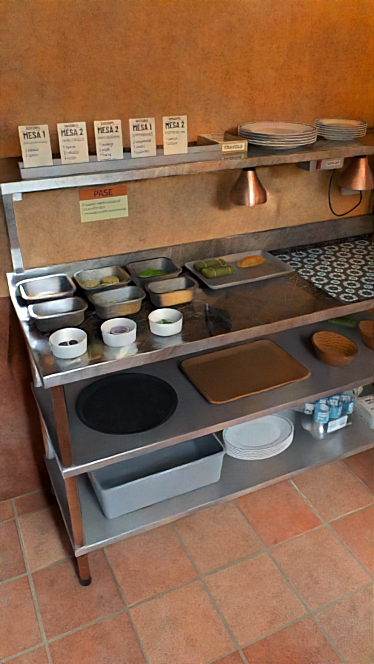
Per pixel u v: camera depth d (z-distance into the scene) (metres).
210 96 1.841
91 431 1.779
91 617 1.802
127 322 1.616
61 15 1.545
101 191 1.824
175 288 1.838
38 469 2.248
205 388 1.987
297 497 2.264
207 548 2.042
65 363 1.480
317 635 1.750
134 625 1.781
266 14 1.796
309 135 1.739
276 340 2.299
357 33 1.971
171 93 1.780
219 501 2.002
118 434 1.732
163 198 1.937
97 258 1.915
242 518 2.166
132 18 1.628
